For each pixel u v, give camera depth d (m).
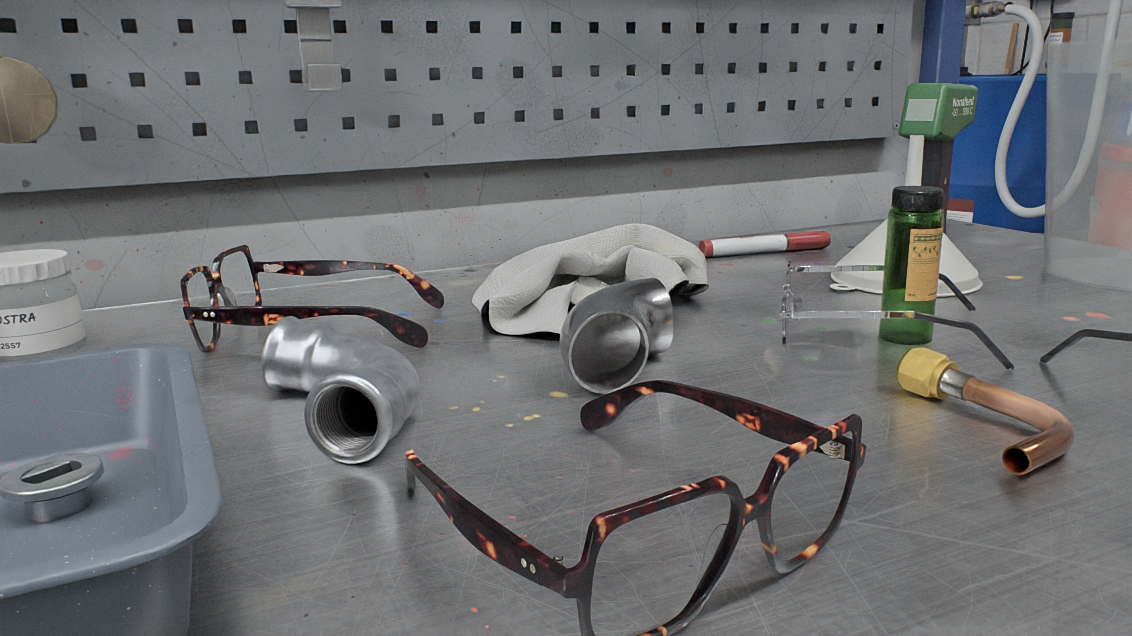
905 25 0.925
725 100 0.851
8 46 0.596
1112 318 0.599
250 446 0.419
